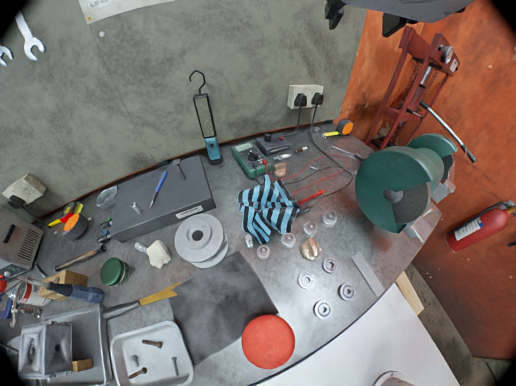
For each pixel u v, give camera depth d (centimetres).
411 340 24.5
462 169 55.6
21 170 21.0
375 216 30.7
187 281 28.4
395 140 95.1
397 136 87.3
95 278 26.1
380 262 29.9
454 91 45.5
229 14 25.7
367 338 27.6
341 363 24.7
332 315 24.1
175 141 46.6
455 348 50.2
